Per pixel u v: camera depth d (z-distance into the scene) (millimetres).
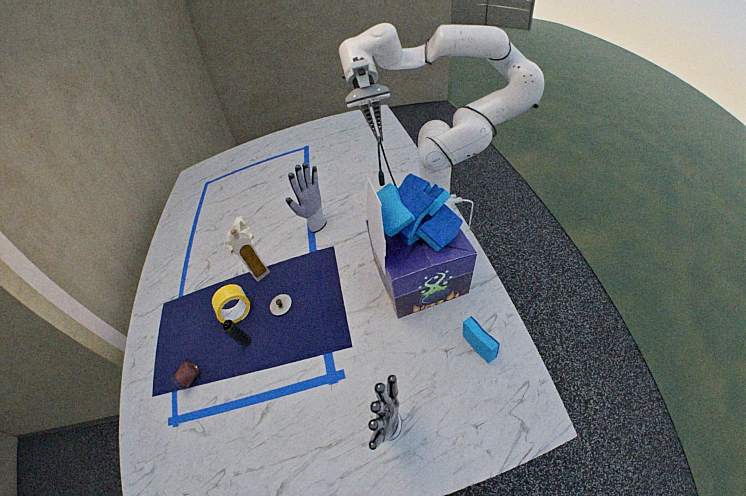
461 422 634
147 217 1132
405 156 1136
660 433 1212
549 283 1685
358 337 737
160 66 1042
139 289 828
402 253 650
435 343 729
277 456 586
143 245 1092
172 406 623
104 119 678
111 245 842
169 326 746
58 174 470
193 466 550
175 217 1026
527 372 689
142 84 910
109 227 826
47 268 465
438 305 781
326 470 577
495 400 657
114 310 835
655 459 1146
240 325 750
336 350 717
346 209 972
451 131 615
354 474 575
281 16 1635
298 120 2693
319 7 1688
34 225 387
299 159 1163
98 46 442
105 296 786
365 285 814
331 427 626
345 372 692
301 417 635
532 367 695
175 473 533
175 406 624
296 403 651
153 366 678
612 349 1469
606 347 1476
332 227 929
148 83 966
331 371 692
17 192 280
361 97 543
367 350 720
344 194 1014
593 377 1394
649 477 1104
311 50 2059
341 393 666
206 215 1008
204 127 1830
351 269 842
